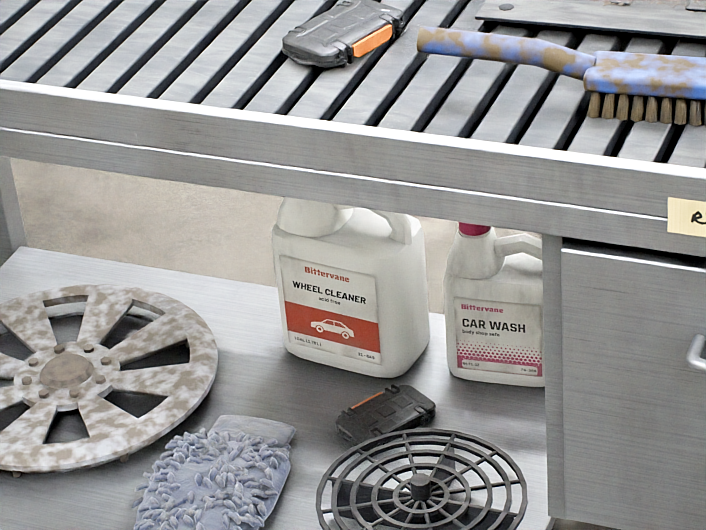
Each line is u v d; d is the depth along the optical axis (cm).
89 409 239.1
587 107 178.2
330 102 175.7
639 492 179.2
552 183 163.2
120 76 183.7
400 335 241.6
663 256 164.9
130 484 231.2
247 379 247.5
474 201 167.3
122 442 231.8
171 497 221.0
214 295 264.8
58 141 181.9
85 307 264.7
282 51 185.8
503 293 234.0
